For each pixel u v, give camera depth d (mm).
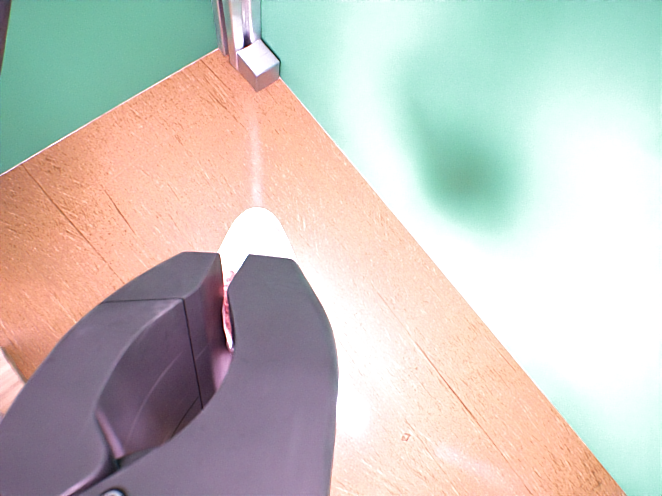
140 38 460
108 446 87
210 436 83
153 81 530
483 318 521
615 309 329
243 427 84
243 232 280
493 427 497
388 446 477
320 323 111
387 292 517
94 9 395
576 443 506
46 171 494
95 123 515
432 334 513
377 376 493
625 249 287
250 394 90
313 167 541
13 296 459
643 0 192
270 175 530
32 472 75
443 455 483
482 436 493
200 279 128
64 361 95
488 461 488
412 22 316
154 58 499
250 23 498
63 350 97
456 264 492
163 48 495
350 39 390
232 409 87
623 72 219
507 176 337
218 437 82
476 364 512
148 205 501
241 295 121
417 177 444
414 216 502
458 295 528
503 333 503
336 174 543
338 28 394
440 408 494
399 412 487
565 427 509
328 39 418
